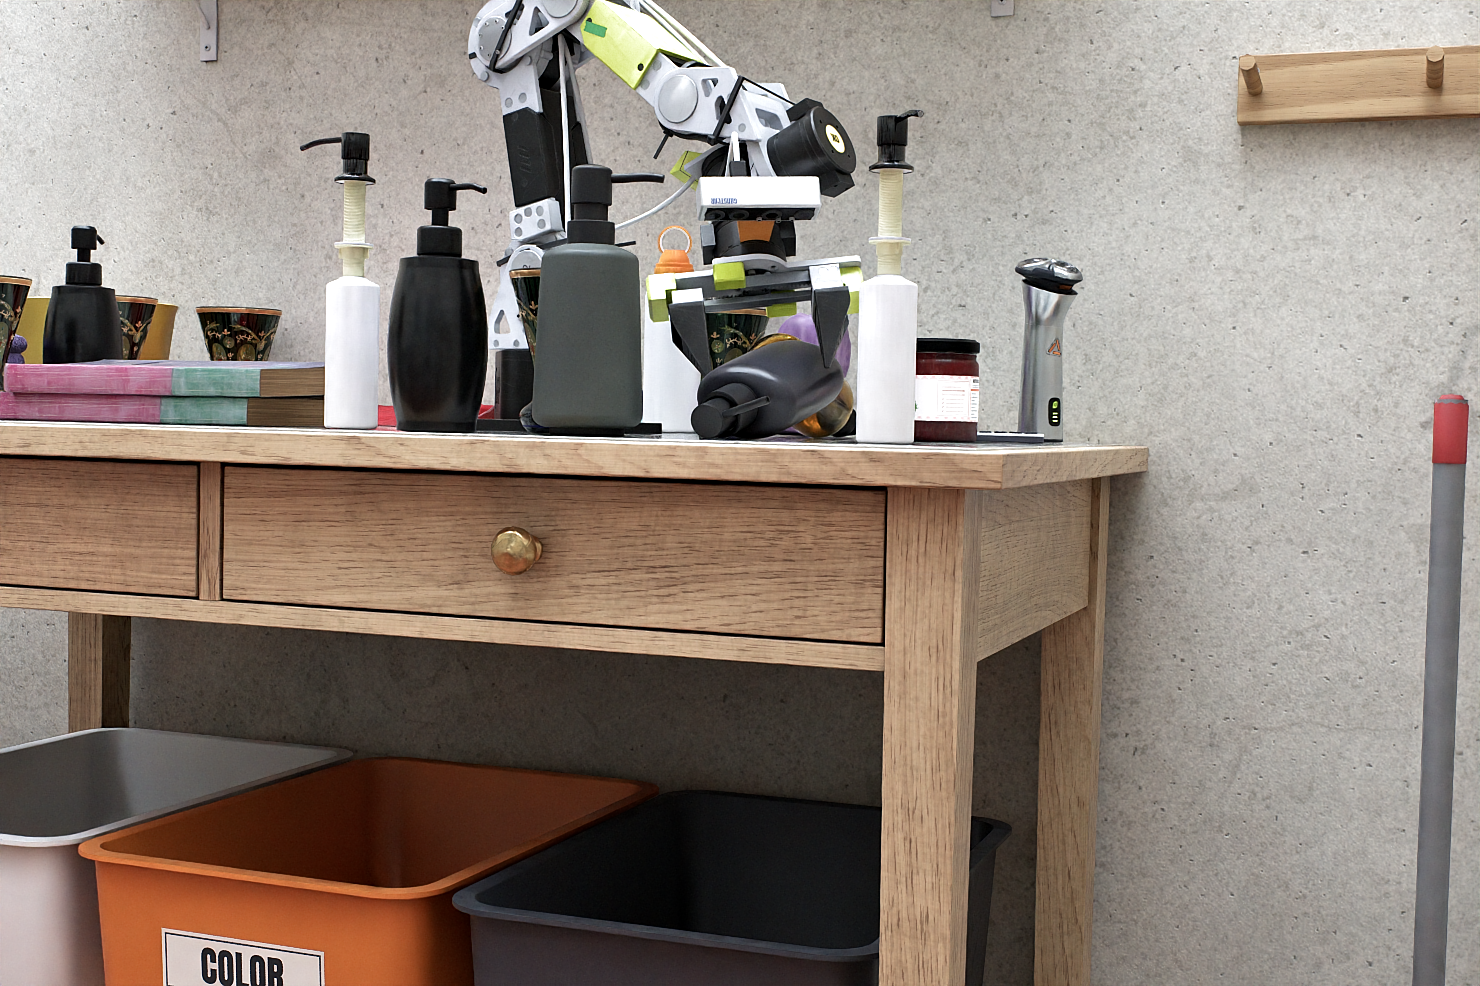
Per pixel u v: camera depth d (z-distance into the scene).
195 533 1.339
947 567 1.134
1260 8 1.628
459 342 1.260
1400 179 1.591
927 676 1.141
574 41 1.524
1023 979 1.731
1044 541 1.415
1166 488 1.670
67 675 2.118
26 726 2.141
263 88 1.999
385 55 1.944
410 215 1.939
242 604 1.326
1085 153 1.686
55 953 1.486
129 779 1.964
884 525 1.154
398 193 1.943
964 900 1.176
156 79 2.048
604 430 1.229
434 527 1.268
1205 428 1.656
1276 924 1.647
